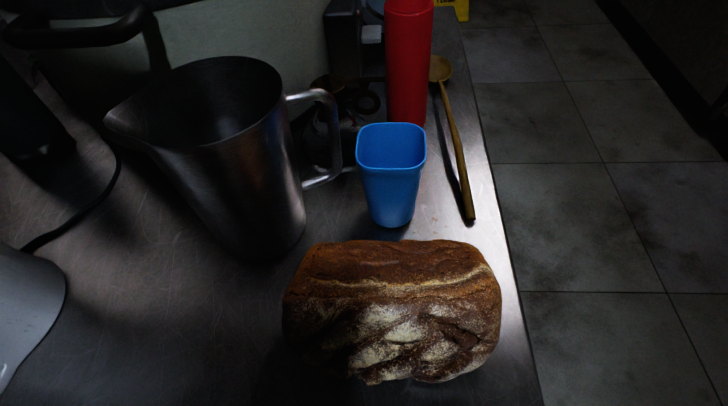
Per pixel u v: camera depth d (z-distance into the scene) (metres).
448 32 0.669
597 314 1.195
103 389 0.329
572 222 1.418
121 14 0.332
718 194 1.451
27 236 0.444
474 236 0.400
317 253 0.319
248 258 0.391
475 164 0.465
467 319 0.266
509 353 0.324
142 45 0.356
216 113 0.370
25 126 0.493
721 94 1.493
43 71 0.585
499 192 1.532
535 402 0.299
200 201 0.312
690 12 1.639
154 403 0.319
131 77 0.381
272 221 0.352
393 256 0.310
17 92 0.476
